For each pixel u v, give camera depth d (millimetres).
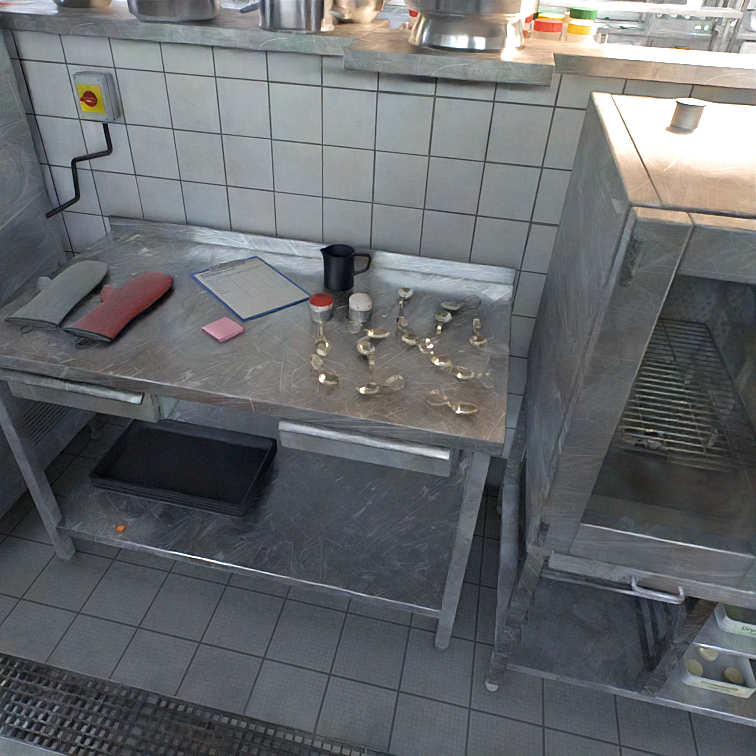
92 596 1899
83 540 2066
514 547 1911
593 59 1398
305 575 1757
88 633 1802
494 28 1356
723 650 1394
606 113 1246
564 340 1208
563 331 1239
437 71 1340
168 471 2007
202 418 2288
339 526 1903
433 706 1668
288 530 1884
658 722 1655
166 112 1751
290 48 1529
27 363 1421
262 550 1821
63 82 1767
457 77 1338
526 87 1508
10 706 1635
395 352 1491
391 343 1522
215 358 1444
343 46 1499
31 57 1745
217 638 1803
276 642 1799
